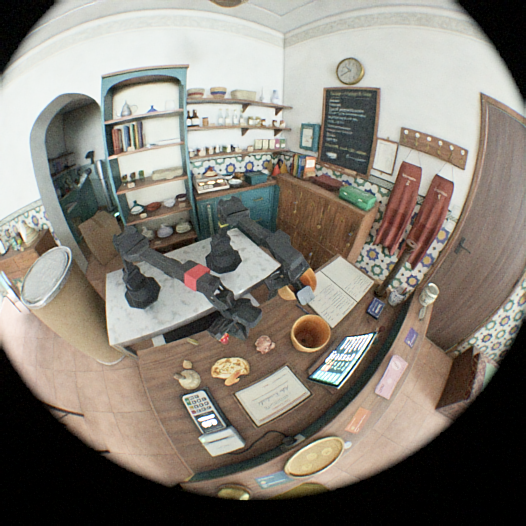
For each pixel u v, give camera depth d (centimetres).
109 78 60.4
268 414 24.2
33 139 42.8
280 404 27.6
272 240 44.5
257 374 39.4
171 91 116.1
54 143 135.3
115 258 170.7
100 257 149.5
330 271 83.9
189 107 134.4
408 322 37.2
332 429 12.1
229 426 19.2
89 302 58.7
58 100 50.6
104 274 142.3
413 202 88.4
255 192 175.3
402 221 99.0
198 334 52.5
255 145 184.9
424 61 40.5
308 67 134.4
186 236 160.4
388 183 108.8
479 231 39.0
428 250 82.4
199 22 87.3
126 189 107.8
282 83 173.1
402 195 95.9
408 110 73.8
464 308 40.5
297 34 121.0
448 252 65.4
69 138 180.2
